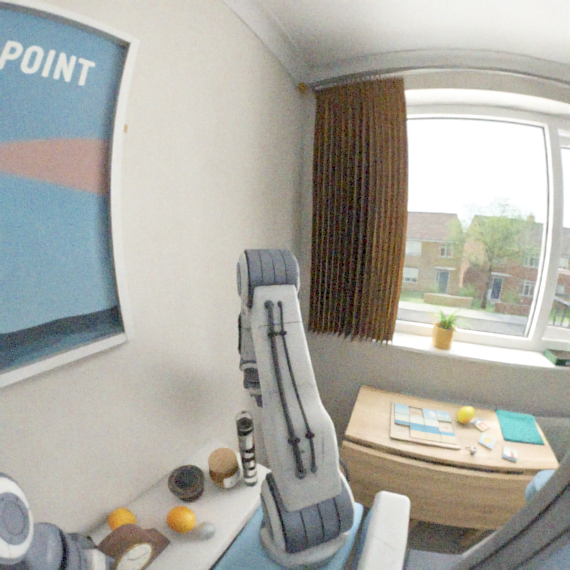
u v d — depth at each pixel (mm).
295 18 519
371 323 956
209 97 476
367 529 212
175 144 429
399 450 596
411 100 780
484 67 466
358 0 406
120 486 354
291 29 577
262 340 260
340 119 811
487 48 430
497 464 439
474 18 323
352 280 929
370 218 830
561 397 577
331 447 213
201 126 479
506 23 272
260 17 500
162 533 313
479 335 875
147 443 435
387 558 148
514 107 569
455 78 600
